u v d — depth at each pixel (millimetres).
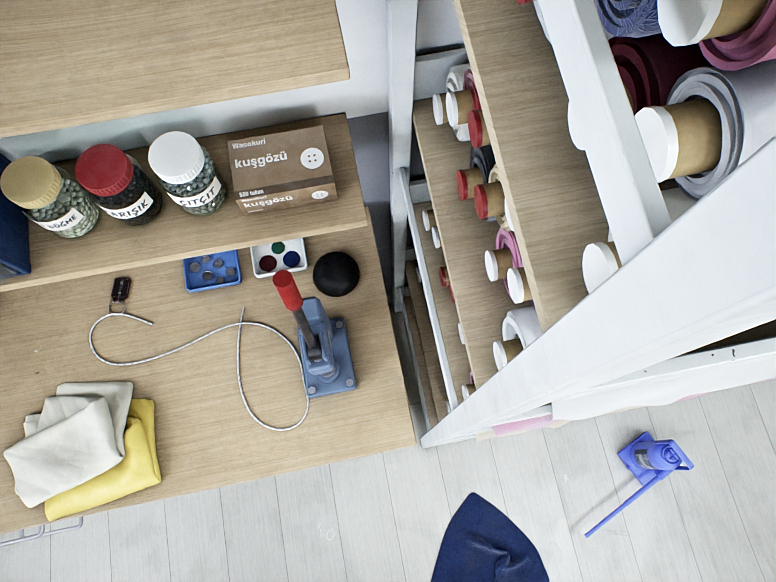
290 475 1969
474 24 504
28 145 881
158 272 1238
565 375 305
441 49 854
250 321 1208
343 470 1972
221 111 891
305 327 872
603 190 246
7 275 868
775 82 301
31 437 1123
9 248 837
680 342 199
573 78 255
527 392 391
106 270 891
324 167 861
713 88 313
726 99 308
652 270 195
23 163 791
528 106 483
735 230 149
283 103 901
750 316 167
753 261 145
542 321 442
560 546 1905
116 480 1094
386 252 1619
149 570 1893
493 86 488
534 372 364
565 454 1982
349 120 977
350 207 904
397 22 720
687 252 172
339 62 556
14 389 1173
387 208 1340
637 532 1915
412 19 720
